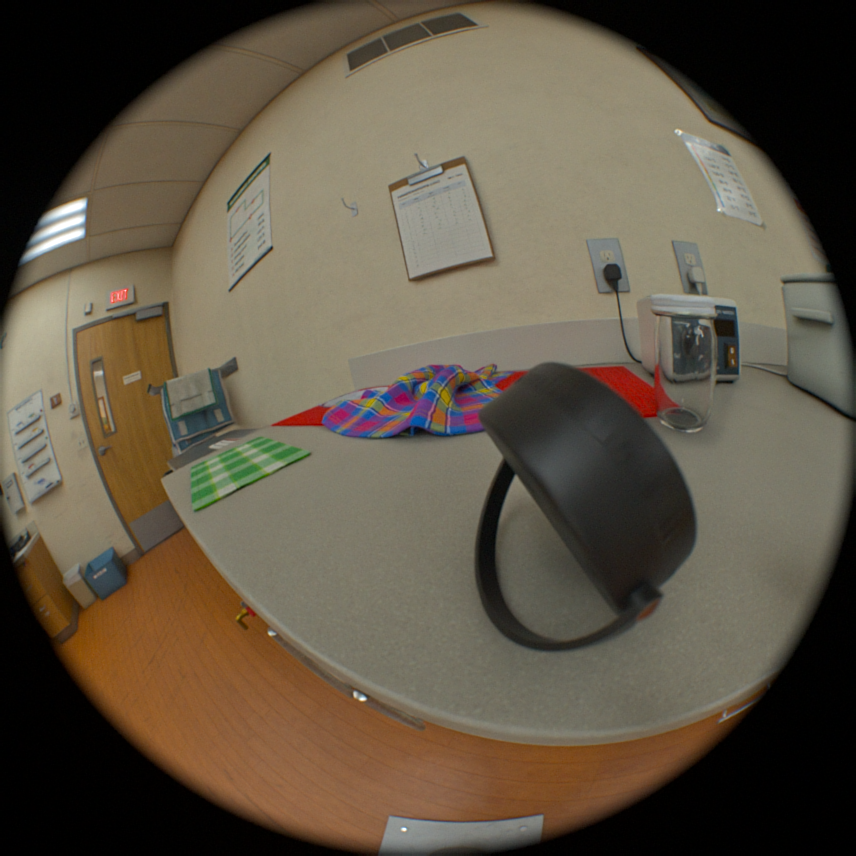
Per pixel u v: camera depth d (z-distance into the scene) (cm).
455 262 54.4
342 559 11.5
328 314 77.6
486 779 18.4
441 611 8.0
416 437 27.0
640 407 20.6
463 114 35.4
